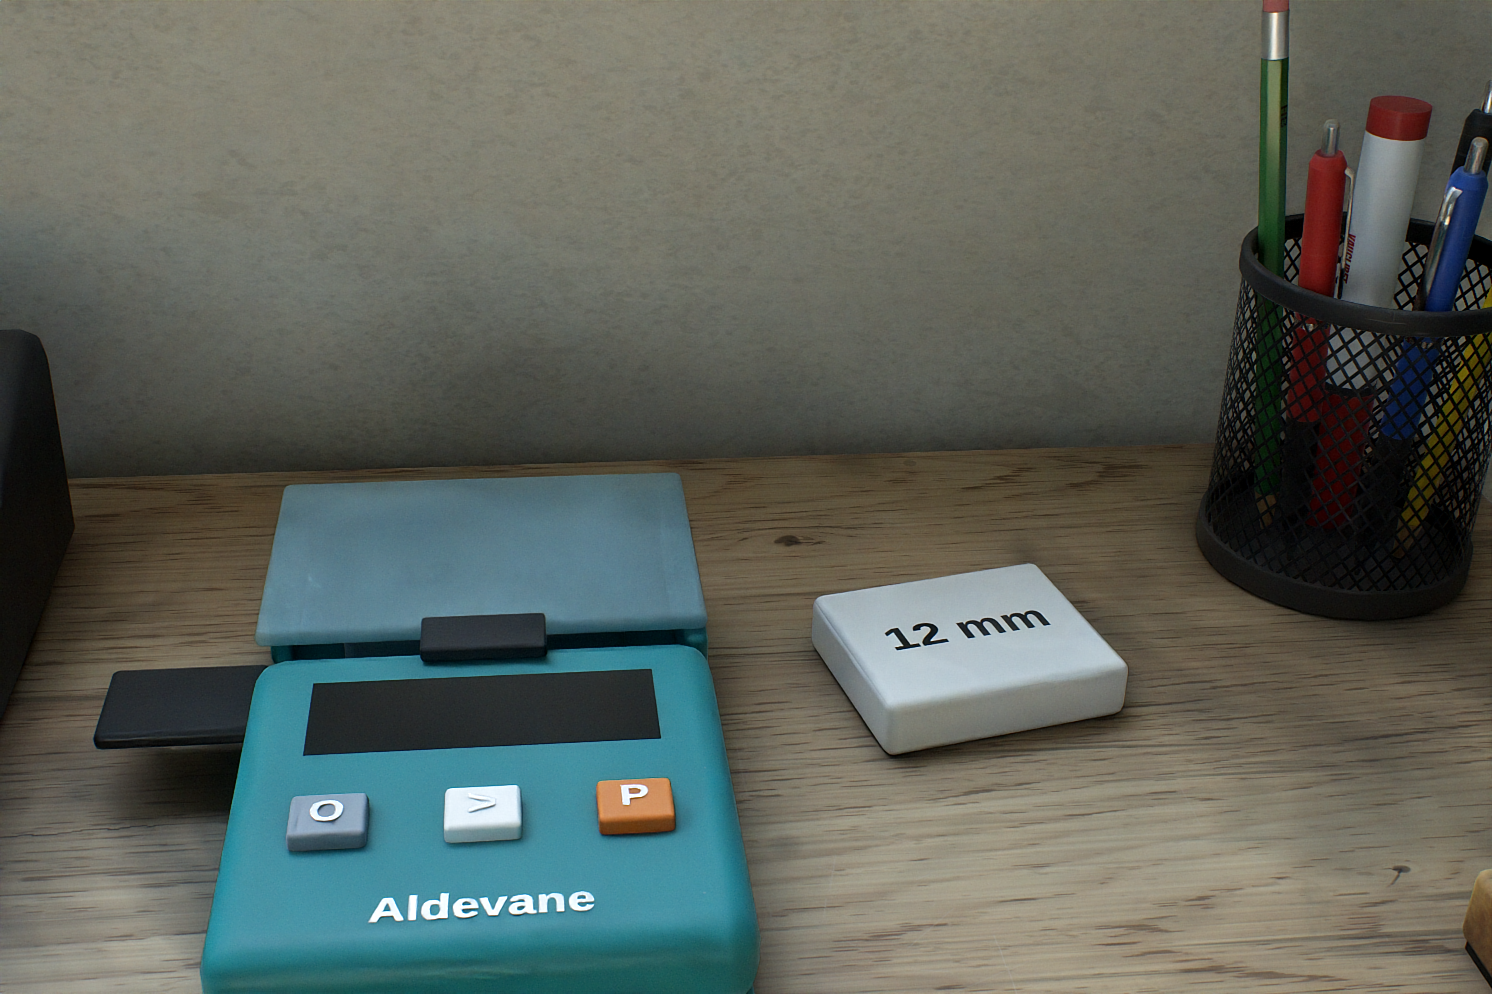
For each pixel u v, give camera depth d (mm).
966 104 612
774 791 477
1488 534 604
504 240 616
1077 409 670
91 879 441
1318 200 510
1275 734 504
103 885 439
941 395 662
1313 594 554
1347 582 570
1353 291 560
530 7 581
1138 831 466
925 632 513
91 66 574
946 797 477
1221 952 429
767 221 623
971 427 669
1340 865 457
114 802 467
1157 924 436
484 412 644
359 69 584
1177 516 610
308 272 613
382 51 582
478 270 620
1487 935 417
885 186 622
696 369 646
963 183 625
